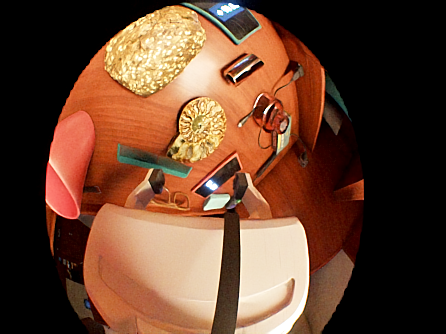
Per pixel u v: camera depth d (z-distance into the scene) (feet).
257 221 0.169
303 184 0.763
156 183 0.264
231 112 0.430
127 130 0.294
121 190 0.522
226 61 0.199
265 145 0.726
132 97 0.201
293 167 0.880
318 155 0.509
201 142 0.479
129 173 0.470
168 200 0.709
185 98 0.314
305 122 0.414
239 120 0.482
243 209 1.577
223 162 0.715
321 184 0.513
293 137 0.716
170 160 0.553
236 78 0.223
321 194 0.517
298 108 0.388
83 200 0.310
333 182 0.323
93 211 0.396
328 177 0.398
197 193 0.891
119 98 0.165
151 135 0.383
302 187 0.777
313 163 0.601
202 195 0.951
